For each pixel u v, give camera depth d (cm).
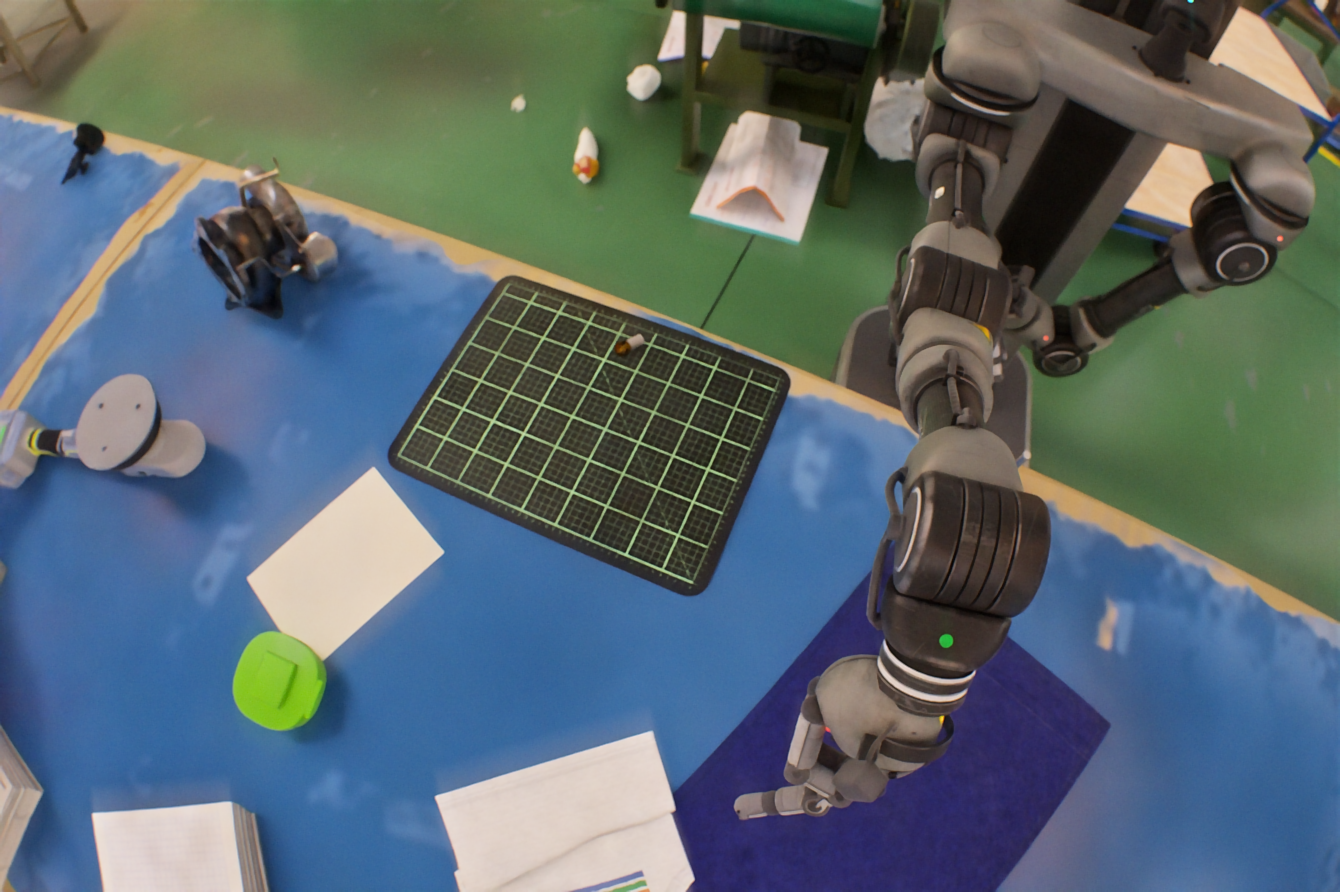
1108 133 87.9
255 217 94.4
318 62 248.6
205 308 102.7
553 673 81.2
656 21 255.9
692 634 83.5
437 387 96.4
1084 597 85.6
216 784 73.2
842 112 181.1
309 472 91.0
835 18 128.0
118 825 64.8
